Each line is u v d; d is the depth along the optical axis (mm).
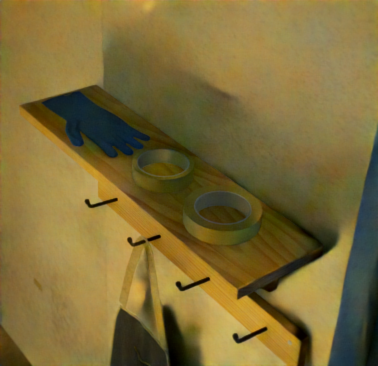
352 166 924
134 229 1439
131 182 1108
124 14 1233
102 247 1581
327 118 933
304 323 1099
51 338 2006
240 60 1032
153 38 1187
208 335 1335
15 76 1667
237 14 1009
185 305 1369
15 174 1854
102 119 1249
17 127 1750
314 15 899
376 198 952
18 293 2114
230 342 1282
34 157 1725
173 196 1082
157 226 1034
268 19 964
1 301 2261
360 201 932
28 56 1580
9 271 2119
